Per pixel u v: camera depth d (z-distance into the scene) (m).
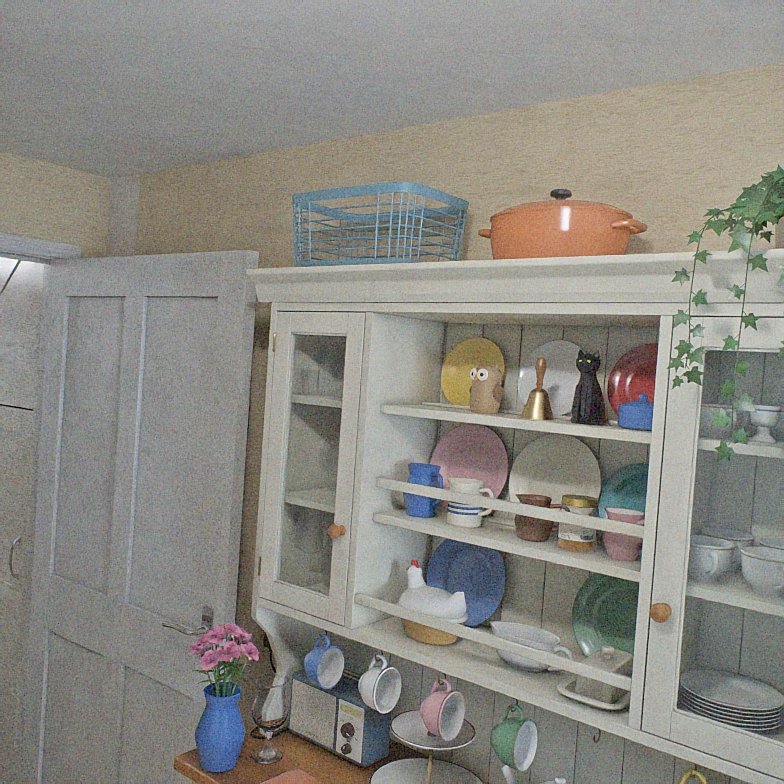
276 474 1.816
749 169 1.457
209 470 2.144
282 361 1.811
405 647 1.579
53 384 2.619
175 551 2.245
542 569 1.672
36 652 2.650
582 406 1.449
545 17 1.318
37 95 1.919
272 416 1.828
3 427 3.061
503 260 1.397
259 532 1.848
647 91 1.581
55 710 2.600
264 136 2.135
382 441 1.698
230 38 1.495
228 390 2.104
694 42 1.373
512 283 1.416
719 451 1.119
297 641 1.957
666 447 1.254
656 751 1.512
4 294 3.088
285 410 1.807
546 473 1.654
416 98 1.753
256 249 2.307
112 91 1.850
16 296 3.026
